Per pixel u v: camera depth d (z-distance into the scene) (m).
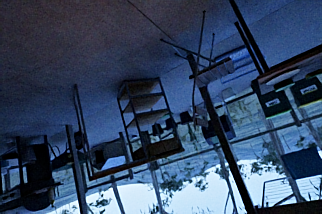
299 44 2.887
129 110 2.557
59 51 1.463
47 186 3.003
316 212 1.521
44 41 1.325
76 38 1.390
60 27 1.255
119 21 1.361
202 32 1.513
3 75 1.528
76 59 1.616
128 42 1.613
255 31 2.098
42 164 3.287
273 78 1.179
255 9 1.716
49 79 1.772
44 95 2.019
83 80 1.972
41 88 1.875
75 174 2.910
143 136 5.707
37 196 2.649
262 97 3.907
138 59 1.912
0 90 1.703
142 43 1.684
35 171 3.378
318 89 3.448
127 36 1.537
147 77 2.365
